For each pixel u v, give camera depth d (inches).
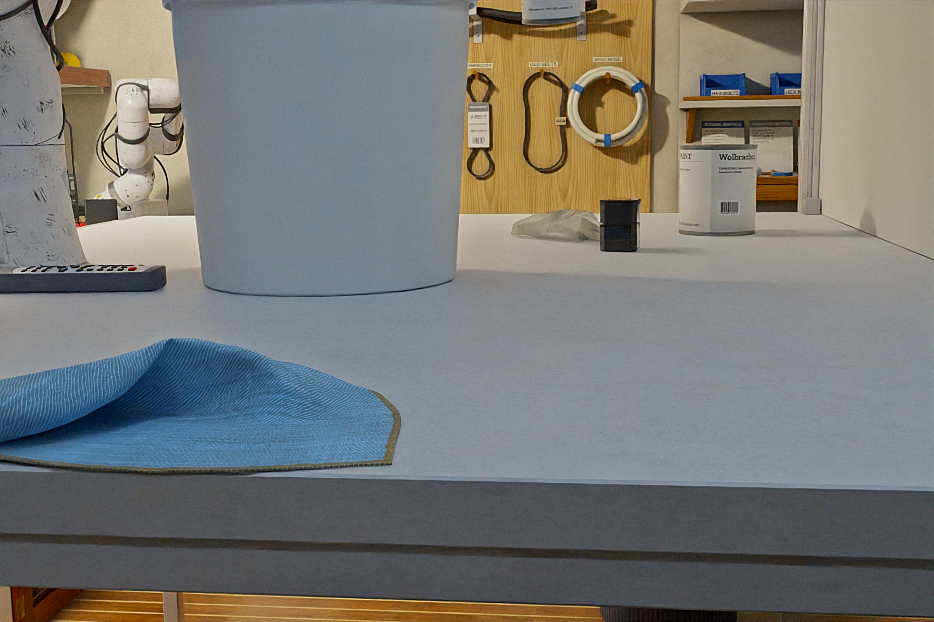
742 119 129.09
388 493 20.10
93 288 43.65
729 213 61.82
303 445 21.82
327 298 41.31
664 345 31.56
